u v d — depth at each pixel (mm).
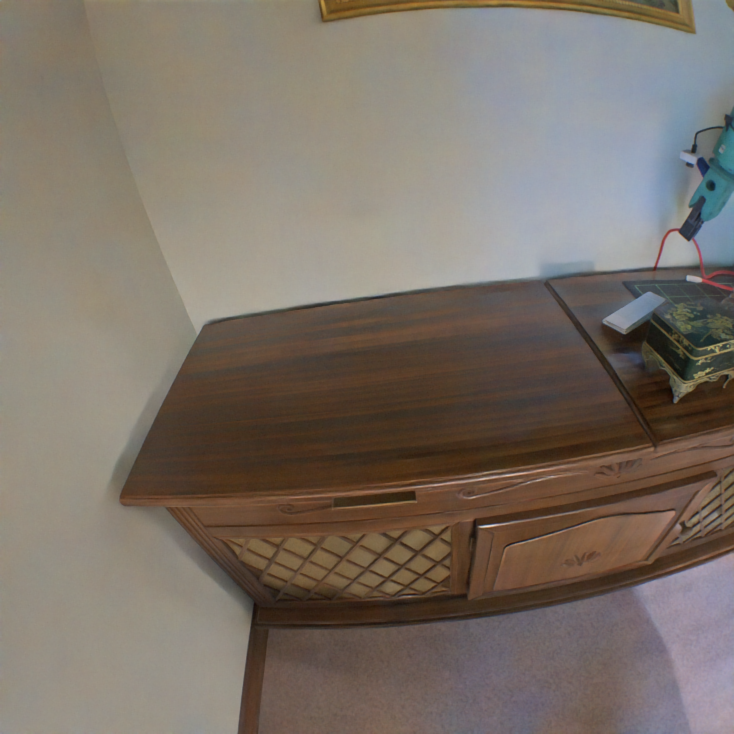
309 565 743
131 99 601
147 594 583
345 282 850
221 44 555
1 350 390
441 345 676
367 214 759
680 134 612
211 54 564
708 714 522
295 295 869
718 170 512
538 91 600
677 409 478
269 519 624
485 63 577
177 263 816
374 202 744
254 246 798
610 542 668
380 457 514
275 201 741
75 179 530
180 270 827
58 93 462
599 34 517
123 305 656
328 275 840
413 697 796
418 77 599
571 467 461
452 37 552
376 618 839
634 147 645
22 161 413
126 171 671
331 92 617
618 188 701
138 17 503
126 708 433
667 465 558
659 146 636
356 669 873
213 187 719
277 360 716
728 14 402
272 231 779
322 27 545
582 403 523
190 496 507
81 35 483
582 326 658
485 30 540
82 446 516
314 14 530
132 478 542
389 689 821
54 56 432
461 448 503
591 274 825
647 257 791
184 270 827
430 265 825
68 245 520
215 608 788
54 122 466
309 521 625
